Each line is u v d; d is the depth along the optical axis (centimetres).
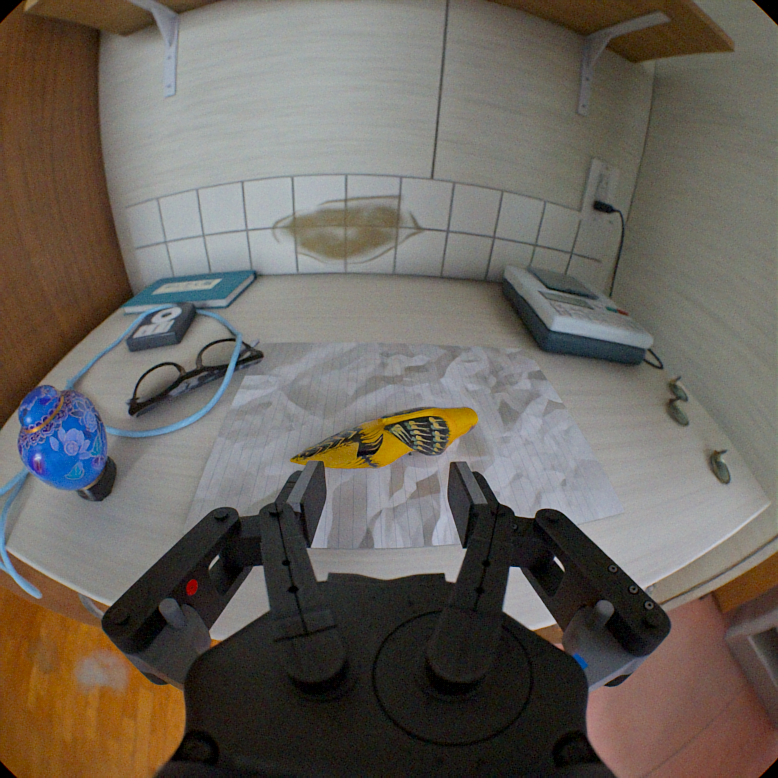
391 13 20.2
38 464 9.2
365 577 6.8
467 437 21.5
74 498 13.6
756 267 17.5
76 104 15.6
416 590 6.3
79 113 17.2
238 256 43.6
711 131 16.2
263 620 5.1
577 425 23.1
